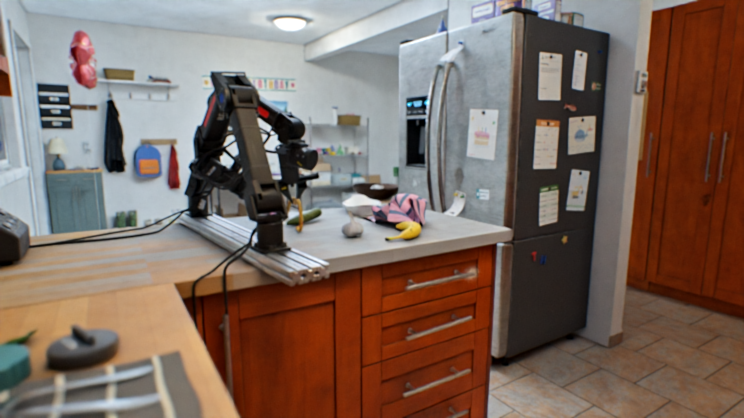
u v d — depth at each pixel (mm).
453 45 2298
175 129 5149
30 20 4329
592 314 2586
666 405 1965
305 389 1083
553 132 2199
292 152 1222
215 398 477
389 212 1370
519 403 1986
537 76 2082
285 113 1244
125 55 4784
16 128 3247
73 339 563
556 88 2167
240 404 990
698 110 2968
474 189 2254
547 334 2407
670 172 3148
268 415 1039
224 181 1252
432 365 1303
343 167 6395
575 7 2523
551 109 2169
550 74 2129
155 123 5029
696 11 2928
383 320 1174
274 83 5696
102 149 4788
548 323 2397
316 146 6128
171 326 659
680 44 3023
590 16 2450
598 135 2413
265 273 958
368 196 3001
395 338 1213
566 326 2496
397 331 1214
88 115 4680
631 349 2488
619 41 2324
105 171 4831
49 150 4402
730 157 2830
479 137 2193
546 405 1969
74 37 3099
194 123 5251
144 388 492
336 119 5865
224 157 5489
